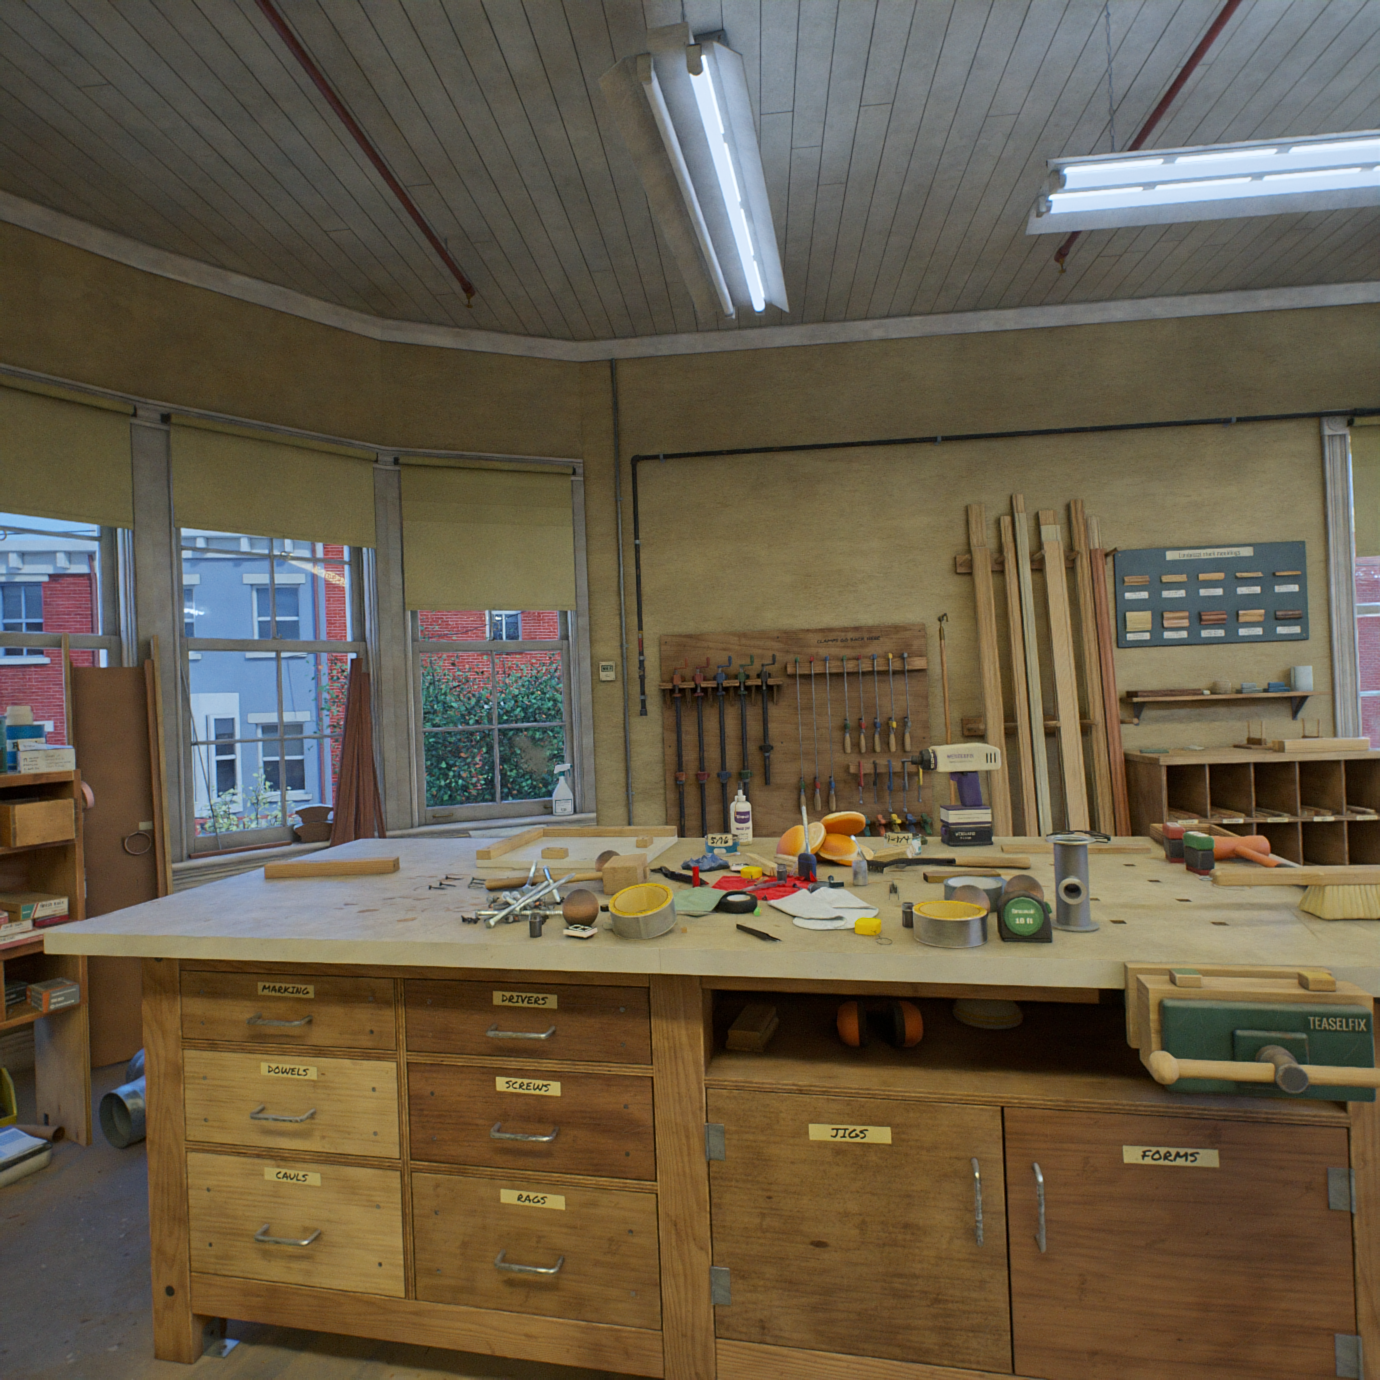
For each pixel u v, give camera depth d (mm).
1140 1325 1230
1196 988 1040
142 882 3112
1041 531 4186
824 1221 1327
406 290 3786
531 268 3638
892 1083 1318
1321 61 2590
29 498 3008
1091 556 4147
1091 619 4103
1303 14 2404
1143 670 4195
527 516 4298
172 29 2302
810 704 4318
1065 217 2475
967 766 2034
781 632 4333
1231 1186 1204
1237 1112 1202
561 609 4344
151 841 3160
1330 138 2147
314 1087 1521
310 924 1519
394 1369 1549
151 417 3367
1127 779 4080
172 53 2385
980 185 3163
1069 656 4072
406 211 3185
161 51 2377
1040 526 4198
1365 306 4110
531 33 2364
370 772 3881
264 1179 1544
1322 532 4124
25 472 3001
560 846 2142
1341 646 4100
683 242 2527
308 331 3849
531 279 3732
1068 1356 1251
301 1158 1527
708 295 2881
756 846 2130
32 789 2538
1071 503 4185
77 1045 2419
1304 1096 992
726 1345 1361
